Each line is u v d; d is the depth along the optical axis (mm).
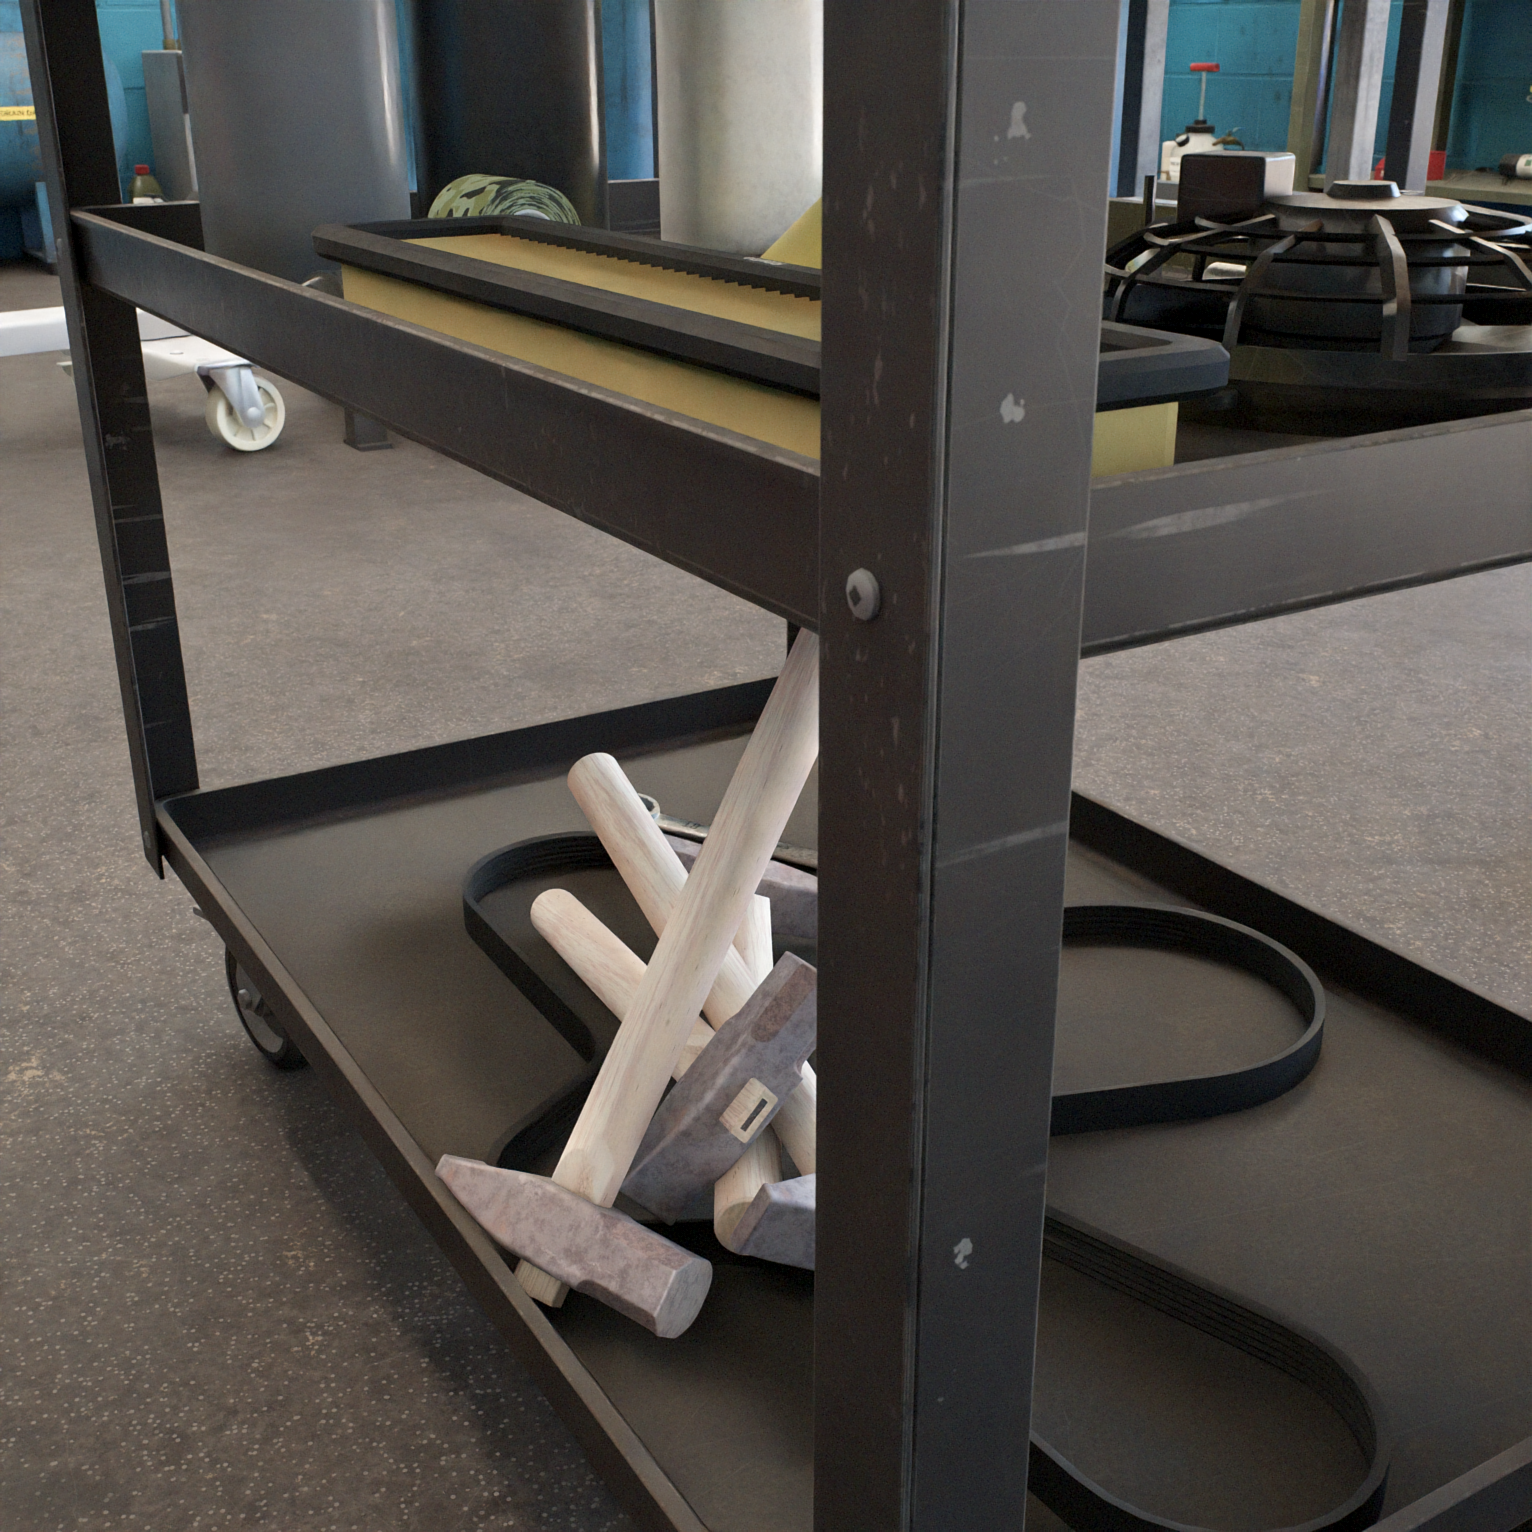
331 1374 849
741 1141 688
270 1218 962
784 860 1051
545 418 472
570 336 569
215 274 718
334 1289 907
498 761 1169
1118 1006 897
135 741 1029
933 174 300
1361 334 589
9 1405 831
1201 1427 626
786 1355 661
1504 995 1175
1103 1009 894
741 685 1248
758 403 478
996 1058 374
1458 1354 659
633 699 1713
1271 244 599
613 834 837
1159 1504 593
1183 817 1446
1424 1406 634
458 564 2158
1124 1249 686
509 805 1137
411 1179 735
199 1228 954
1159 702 1695
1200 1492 598
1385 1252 715
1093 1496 571
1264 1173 765
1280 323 602
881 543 335
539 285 562
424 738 1621
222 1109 1060
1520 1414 630
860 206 320
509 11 911
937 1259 385
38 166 4744
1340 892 1318
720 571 407
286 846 1082
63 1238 947
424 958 949
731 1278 702
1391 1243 720
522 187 802
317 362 628
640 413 416
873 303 322
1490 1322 675
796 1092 711
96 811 1473
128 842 1415
